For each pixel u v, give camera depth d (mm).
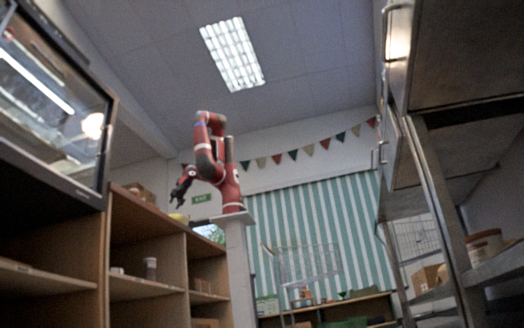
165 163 5713
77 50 2568
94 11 3262
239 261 1905
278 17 3934
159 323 1790
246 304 1812
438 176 908
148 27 3658
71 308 1103
